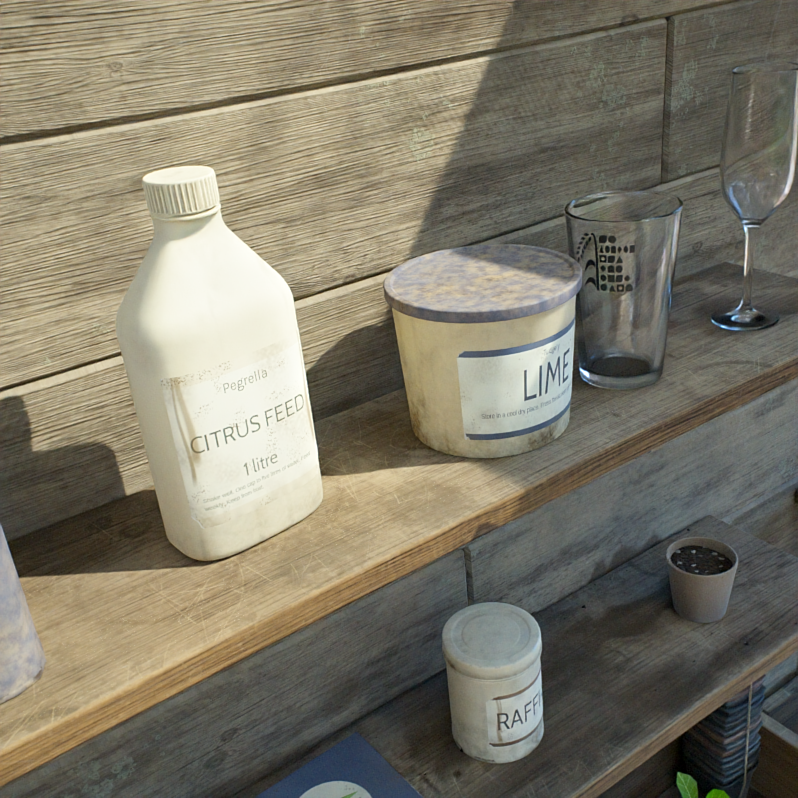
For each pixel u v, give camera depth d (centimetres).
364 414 78.2
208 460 58.0
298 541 62.7
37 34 57.7
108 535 65.3
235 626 55.5
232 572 60.3
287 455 61.7
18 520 66.4
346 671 89.9
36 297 62.4
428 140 76.4
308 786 82.8
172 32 62.1
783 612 100.8
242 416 58.4
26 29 57.3
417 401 70.9
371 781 82.6
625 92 87.4
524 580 101.4
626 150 89.9
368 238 76.0
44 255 61.9
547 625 101.7
